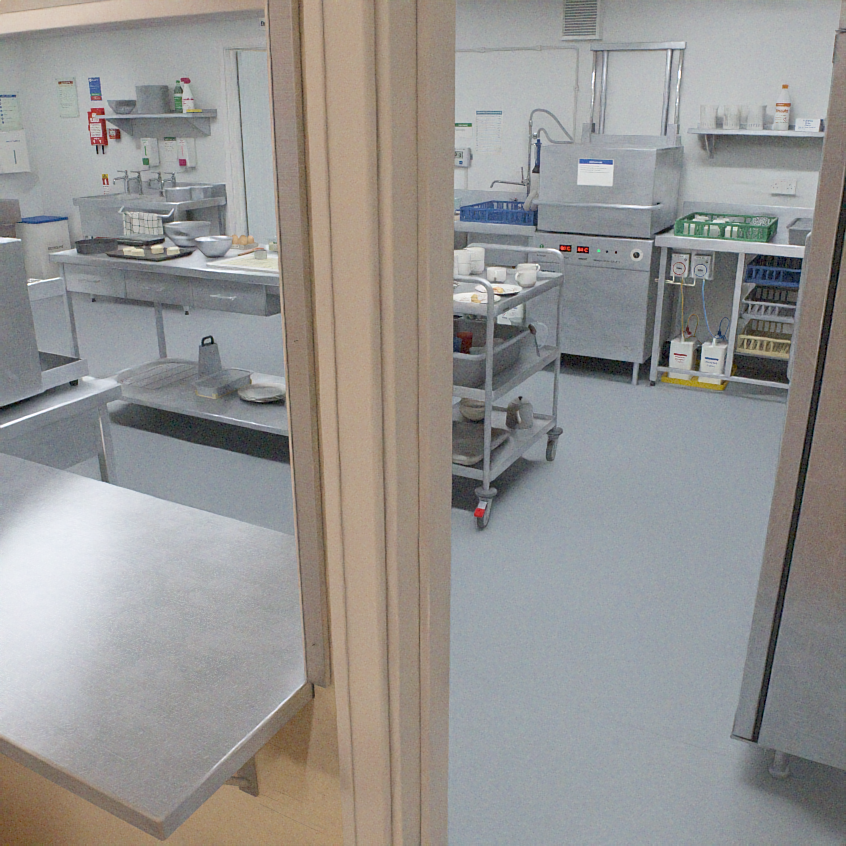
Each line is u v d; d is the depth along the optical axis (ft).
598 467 12.739
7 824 5.037
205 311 22.727
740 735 6.648
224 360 18.236
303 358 2.728
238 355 18.606
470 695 7.759
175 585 3.880
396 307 2.559
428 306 2.656
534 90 17.972
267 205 23.658
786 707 6.373
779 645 6.249
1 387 6.266
